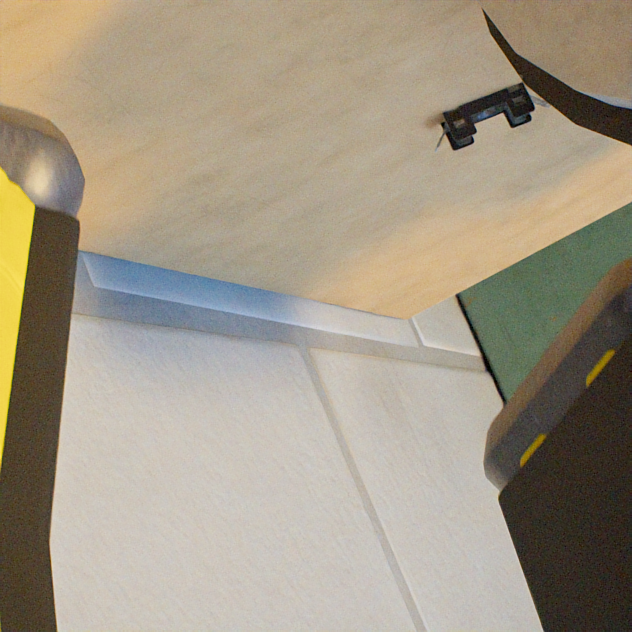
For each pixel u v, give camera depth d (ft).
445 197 2.450
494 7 1.140
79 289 2.003
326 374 2.653
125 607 1.730
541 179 2.575
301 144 1.971
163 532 1.890
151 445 1.970
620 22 1.089
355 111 1.938
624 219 3.490
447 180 2.368
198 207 2.036
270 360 2.457
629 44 1.085
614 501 0.308
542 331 3.549
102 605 1.690
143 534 1.845
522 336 3.568
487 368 3.636
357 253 2.548
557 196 2.720
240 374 2.326
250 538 2.096
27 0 1.351
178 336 2.195
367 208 2.339
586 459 0.318
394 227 2.493
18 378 0.235
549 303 3.547
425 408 3.053
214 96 1.719
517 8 1.131
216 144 1.855
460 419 3.229
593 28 1.099
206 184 1.968
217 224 2.131
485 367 3.624
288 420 2.408
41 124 0.267
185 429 2.077
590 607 0.312
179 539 1.918
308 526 2.286
